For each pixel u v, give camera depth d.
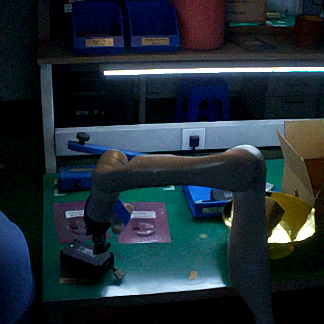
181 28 1.908
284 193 2.117
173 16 1.906
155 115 4.796
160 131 2.216
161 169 1.316
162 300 1.664
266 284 1.283
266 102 4.259
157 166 1.322
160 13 2.028
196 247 1.849
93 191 1.452
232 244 1.289
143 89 4.037
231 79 4.851
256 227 1.282
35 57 4.504
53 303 1.609
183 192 2.143
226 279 1.712
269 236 1.716
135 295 1.641
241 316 2.458
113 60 1.855
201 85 4.110
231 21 2.068
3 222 1.598
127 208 1.542
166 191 2.146
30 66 4.530
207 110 4.539
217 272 1.740
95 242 1.602
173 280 1.702
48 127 2.142
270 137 2.303
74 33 1.814
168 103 4.847
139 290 1.658
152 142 2.232
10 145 4.252
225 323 2.361
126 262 1.771
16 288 1.583
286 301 2.473
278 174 2.282
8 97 4.614
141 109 4.102
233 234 1.298
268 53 1.929
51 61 1.823
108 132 2.185
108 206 1.472
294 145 2.097
